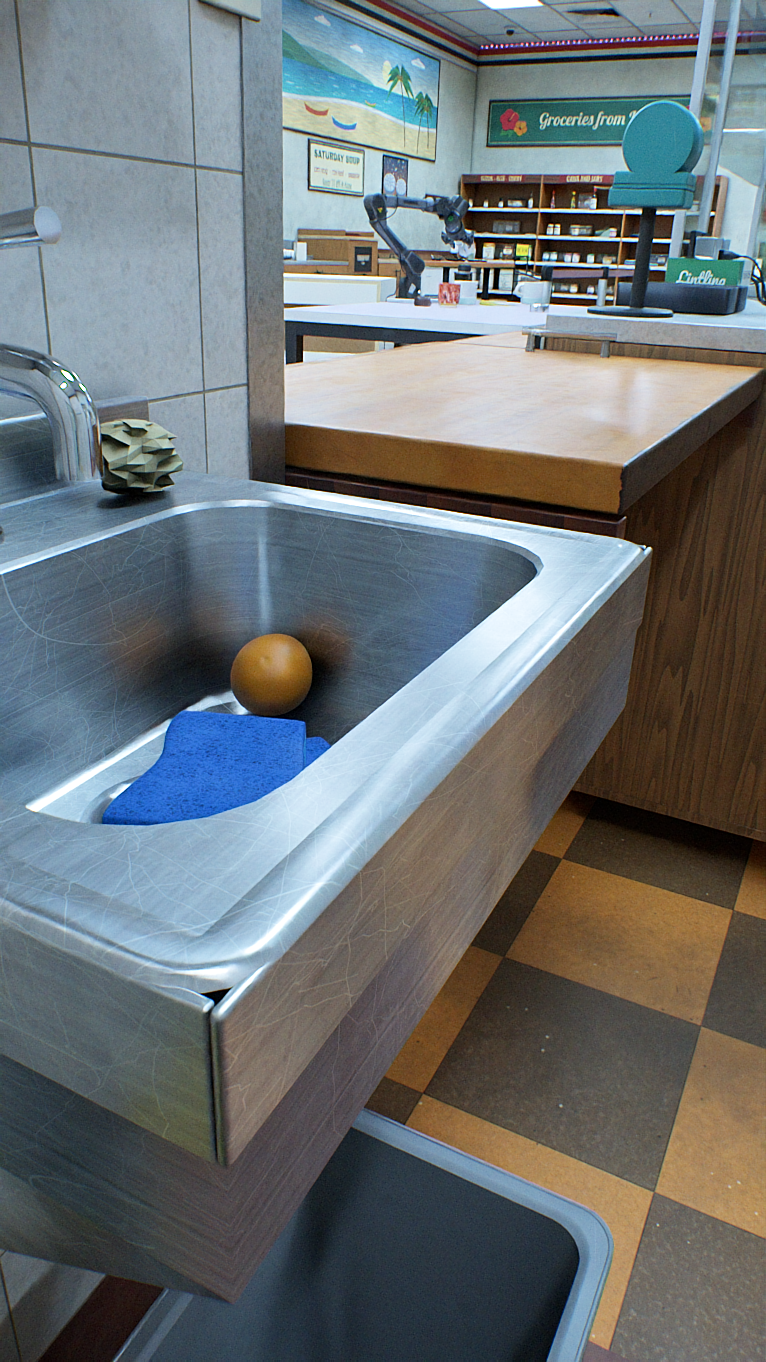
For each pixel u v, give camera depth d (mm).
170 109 622
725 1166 1161
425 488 803
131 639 536
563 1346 602
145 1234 243
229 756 429
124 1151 233
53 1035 225
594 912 1608
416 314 3152
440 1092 1253
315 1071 250
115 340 624
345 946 245
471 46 11483
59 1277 797
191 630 581
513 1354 744
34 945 215
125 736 541
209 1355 657
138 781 407
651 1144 1188
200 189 665
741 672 1571
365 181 9991
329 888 232
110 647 522
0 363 411
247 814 261
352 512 560
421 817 276
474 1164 723
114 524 520
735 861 1757
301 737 449
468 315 3196
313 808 264
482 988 1431
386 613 562
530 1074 1285
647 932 1564
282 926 217
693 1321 988
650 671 1644
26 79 520
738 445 1450
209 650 595
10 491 552
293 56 8430
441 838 296
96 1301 857
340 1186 777
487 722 317
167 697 571
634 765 1721
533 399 1002
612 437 807
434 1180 730
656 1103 1246
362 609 568
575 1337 608
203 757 427
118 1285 886
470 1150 1172
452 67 11165
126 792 399
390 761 289
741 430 1440
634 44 10884
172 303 665
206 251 685
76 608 495
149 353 655
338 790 273
